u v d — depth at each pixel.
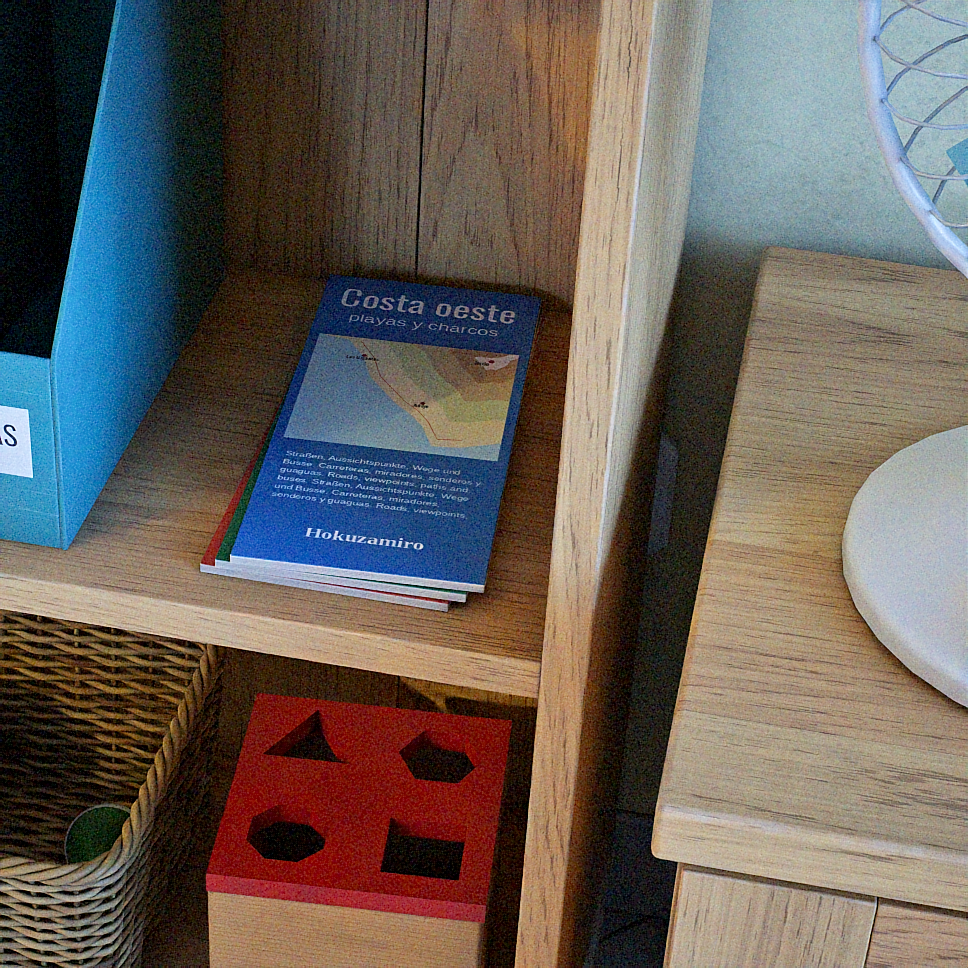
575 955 1.184
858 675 0.865
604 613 0.992
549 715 0.965
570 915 1.086
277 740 1.221
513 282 1.186
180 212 1.097
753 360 1.047
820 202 1.154
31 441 0.971
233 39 1.139
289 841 1.305
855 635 0.885
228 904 1.148
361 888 1.135
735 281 1.188
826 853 0.796
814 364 1.047
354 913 1.142
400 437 1.061
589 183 0.821
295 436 1.057
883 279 1.114
